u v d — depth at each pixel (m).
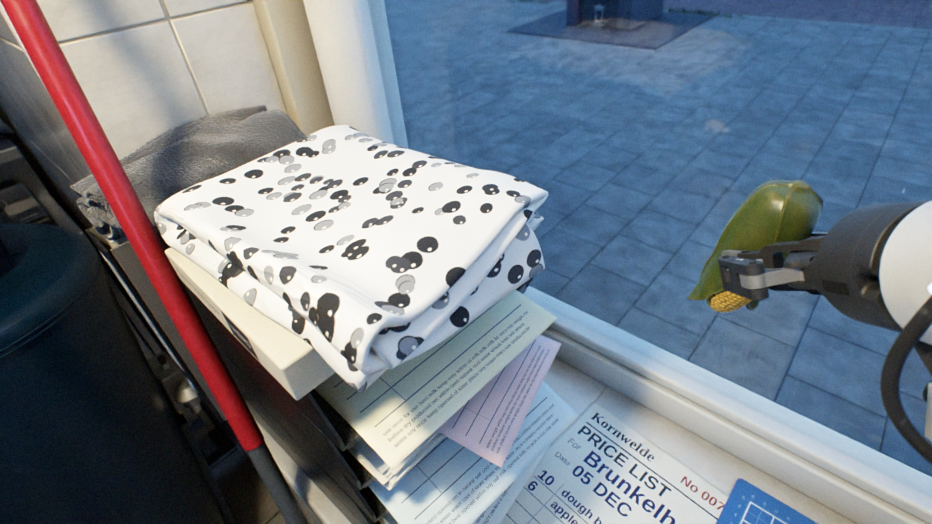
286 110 0.683
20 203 1.027
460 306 0.360
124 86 0.528
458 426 0.433
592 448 0.622
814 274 0.296
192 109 0.589
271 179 0.465
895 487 0.493
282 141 0.606
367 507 0.434
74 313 0.665
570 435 0.640
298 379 0.330
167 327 0.585
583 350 0.698
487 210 0.387
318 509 0.587
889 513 0.492
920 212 0.233
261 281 0.335
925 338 0.233
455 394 0.406
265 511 1.410
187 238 0.411
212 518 1.034
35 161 1.251
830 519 0.531
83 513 0.710
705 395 0.600
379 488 0.451
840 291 0.276
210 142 0.559
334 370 0.321
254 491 1.462
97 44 0.497
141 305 0.552
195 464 1.010
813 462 0.534
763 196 0.388
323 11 0.580
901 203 0.263
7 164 1.107
